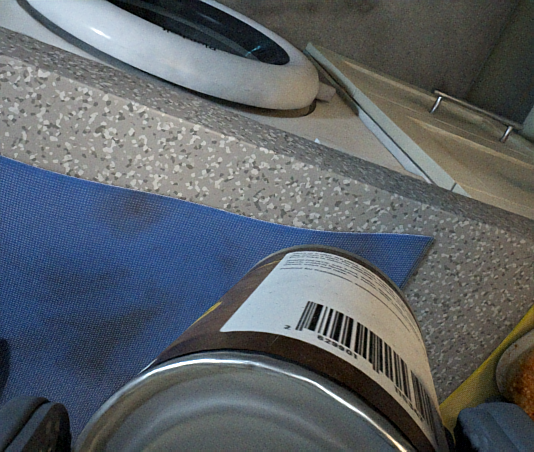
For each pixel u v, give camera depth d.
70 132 0.243
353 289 0.136
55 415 0.093
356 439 0.077
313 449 0.078
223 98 0.517
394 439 0.072
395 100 0.811
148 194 0.255
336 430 0.078
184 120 0.249
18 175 0.245
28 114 0.238
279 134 0.288
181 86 0.550
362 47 1.228
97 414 0.087
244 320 0.102
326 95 0.701
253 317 0.104
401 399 0.088
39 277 0.263
